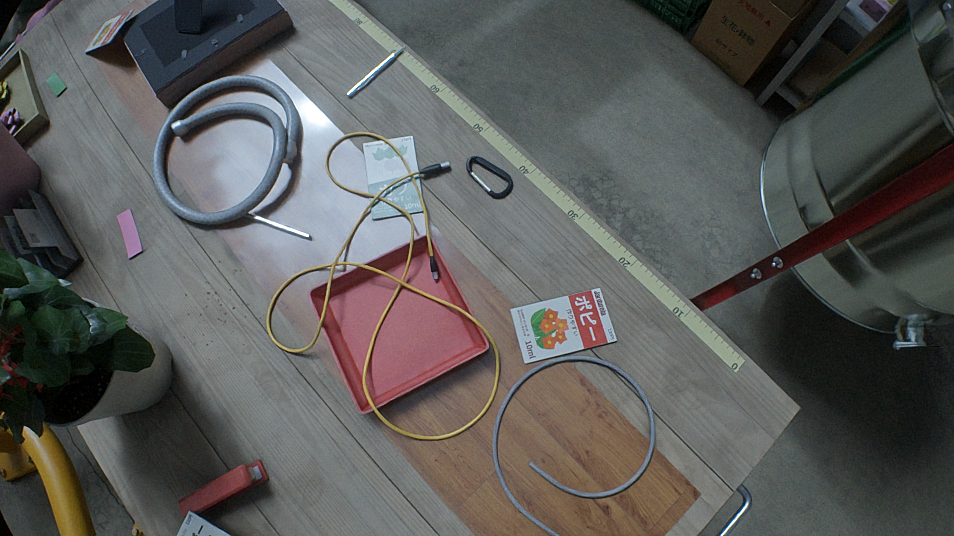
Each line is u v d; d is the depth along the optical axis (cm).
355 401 56.5
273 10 72.5
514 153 69.9
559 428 58.9
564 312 62.8
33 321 37.0
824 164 84.2
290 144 67.4
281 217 66.5
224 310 62.7
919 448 129.3
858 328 140.0
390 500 56.4
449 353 60.5
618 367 61.2
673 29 171.7
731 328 139.8
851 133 76.4
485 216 67.0
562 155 155.5
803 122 93.0
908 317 86.7
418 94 72.7
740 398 60.2
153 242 65.4
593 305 63.2
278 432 58.4
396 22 170.8
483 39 168.8
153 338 58.2
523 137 157.3
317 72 73.8
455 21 171.1
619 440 58.5
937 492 125.1
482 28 170.2
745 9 142.2
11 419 38.8
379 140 70.3
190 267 64.4
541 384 60.4
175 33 71.4
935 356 137.5
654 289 64.2
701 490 57.0
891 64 66.1
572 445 58.3
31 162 66.3
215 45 70.4
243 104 69.8
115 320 47.2
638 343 62.1
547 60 166.4
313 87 73.0
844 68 81.8
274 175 64.7
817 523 123.8
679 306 63.6
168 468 56.7
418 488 56.8
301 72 73.8
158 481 56.2
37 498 121.5
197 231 65.9
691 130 159.0
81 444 127.1
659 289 64.2
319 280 64.0
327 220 66.5
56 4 82.7
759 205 151.4
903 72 63.4
